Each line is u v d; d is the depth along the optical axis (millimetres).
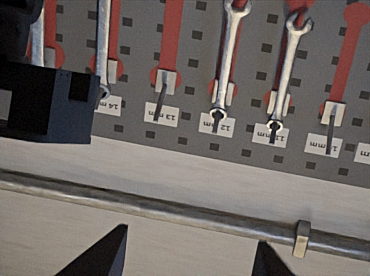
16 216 1388
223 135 1193
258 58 1116
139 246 1387
